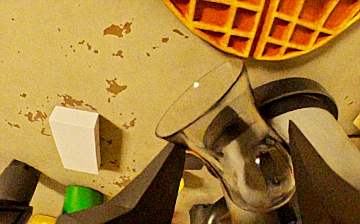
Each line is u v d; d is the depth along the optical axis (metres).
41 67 0.141
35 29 0.117
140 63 0.149
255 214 0.127
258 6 0.104
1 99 0.160
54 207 0.418
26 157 0.240
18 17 0.109
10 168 0.237
